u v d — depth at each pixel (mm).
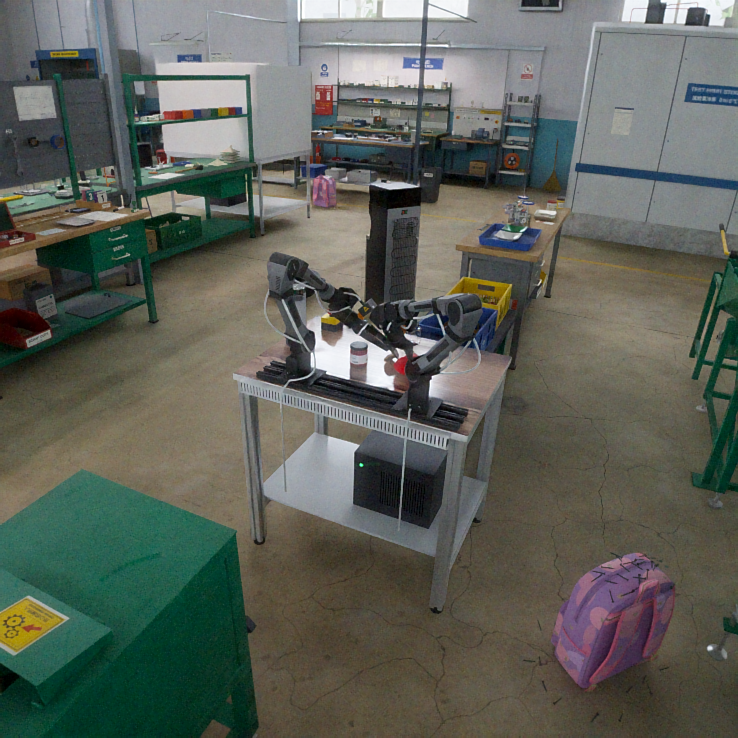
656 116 6357
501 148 10092
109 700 954
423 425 1752
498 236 3616
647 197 6743
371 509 2230
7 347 3547
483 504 2478
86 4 12351
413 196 4259
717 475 2680
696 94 6105
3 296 4277
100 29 4250
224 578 1231
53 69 12942
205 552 1166
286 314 1792
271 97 6270
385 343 1896
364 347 2040
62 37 13380
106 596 1054
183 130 6603
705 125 6190
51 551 1147
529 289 3658
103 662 933
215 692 1299
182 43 11525
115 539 1187
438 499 2192
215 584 1201
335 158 11364
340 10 10761
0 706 852
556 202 4598
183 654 1142
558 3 9153
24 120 3689
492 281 3412
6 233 3299
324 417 2660
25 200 4303
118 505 1281
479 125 10337
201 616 1176
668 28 5959
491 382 2005
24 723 831
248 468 2193
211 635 1230
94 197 4022
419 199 4301
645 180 6677
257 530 2327
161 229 5456
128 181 4772
